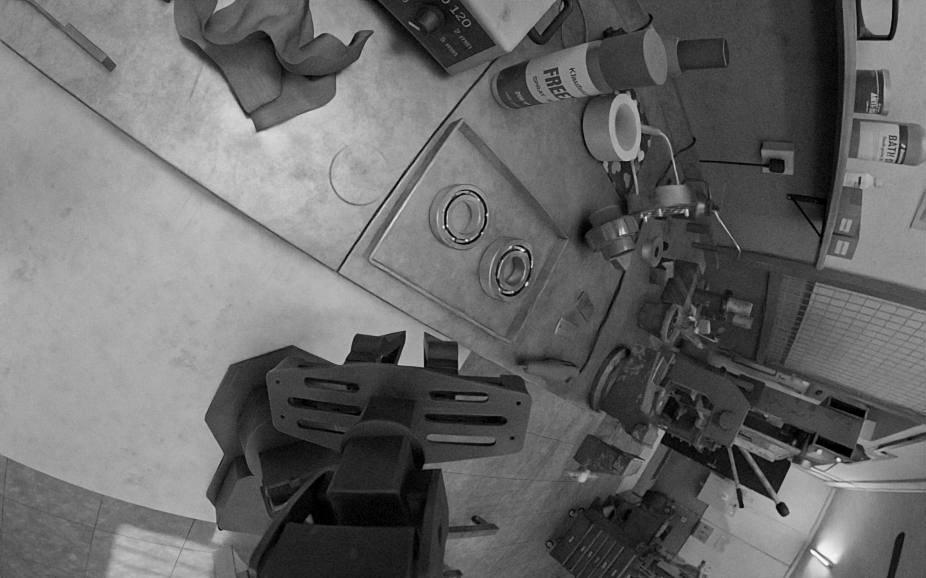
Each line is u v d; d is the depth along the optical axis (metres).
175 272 0.302
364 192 0.339
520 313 0.508
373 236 0.357
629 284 0.727
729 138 0.705
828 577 2.077
